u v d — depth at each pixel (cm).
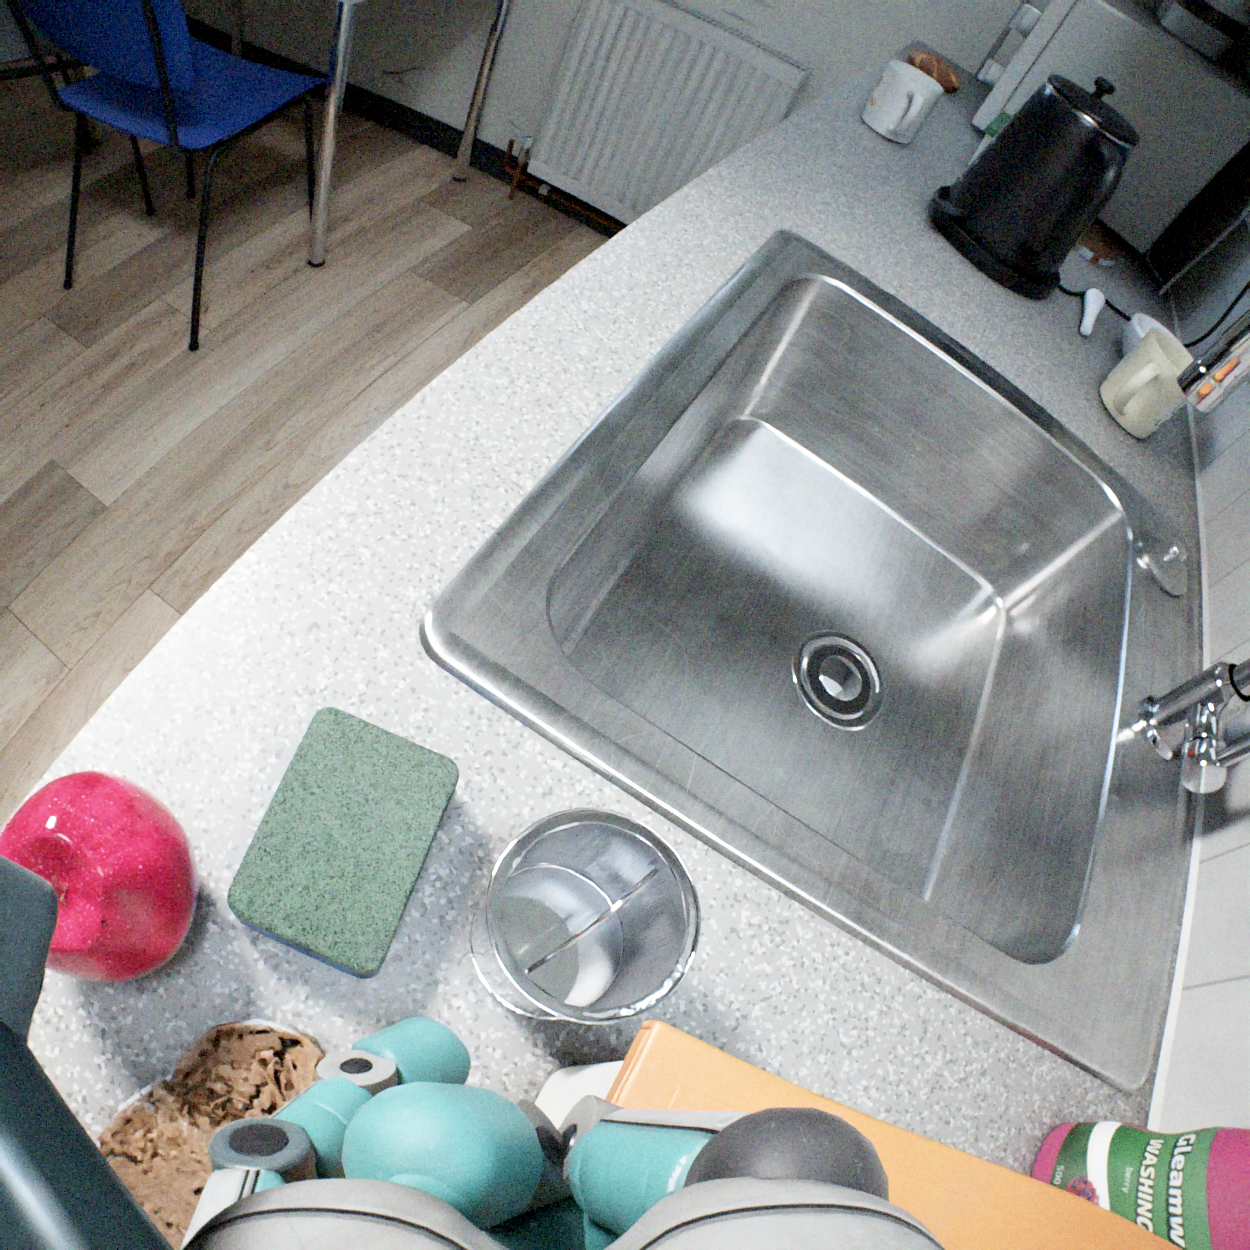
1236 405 71.7
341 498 40.9
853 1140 7.5
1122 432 71.6
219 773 32.8
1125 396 67.0
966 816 61.9
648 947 31.5
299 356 160.4
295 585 37.9
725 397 67.6
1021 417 65.1
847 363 70.3
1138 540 62.5
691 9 147.2
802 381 73.8
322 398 157.0
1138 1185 27.9
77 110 116.0
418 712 36.9
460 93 194.0
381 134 209.5
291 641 36.6
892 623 71.6
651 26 149.8
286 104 136.1
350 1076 16.8
